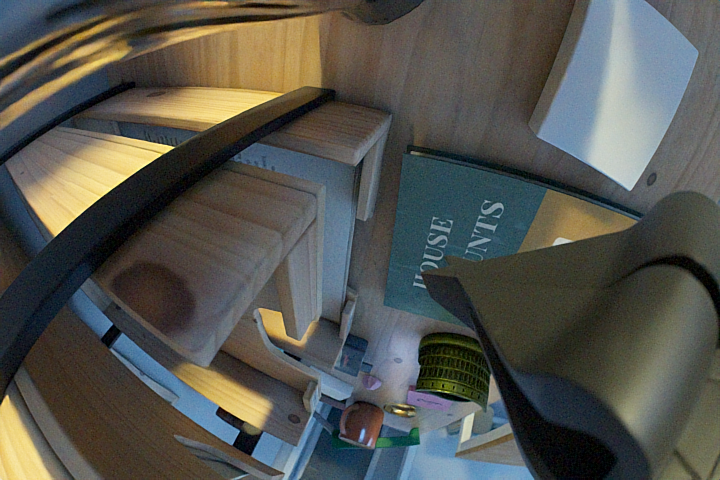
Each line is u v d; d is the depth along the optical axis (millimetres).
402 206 175
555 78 95
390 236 217
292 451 1888
